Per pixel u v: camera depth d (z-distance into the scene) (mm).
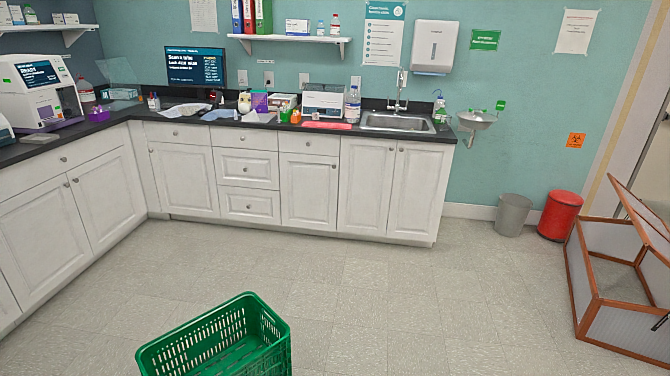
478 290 2168
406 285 2189
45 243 1794
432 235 2413
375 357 1702
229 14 2535
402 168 2224
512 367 1670
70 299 1955
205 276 2191
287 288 2124
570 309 2037
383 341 1791
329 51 2554
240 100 2547
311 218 2494
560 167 2690
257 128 2213
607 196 2738
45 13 2259
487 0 2267
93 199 2097
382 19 2408
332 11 2431
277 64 2649
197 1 2522
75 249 1993
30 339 1693
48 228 1805
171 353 1459
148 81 2855
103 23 2690
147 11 2604
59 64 1944
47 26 2023
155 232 2614
